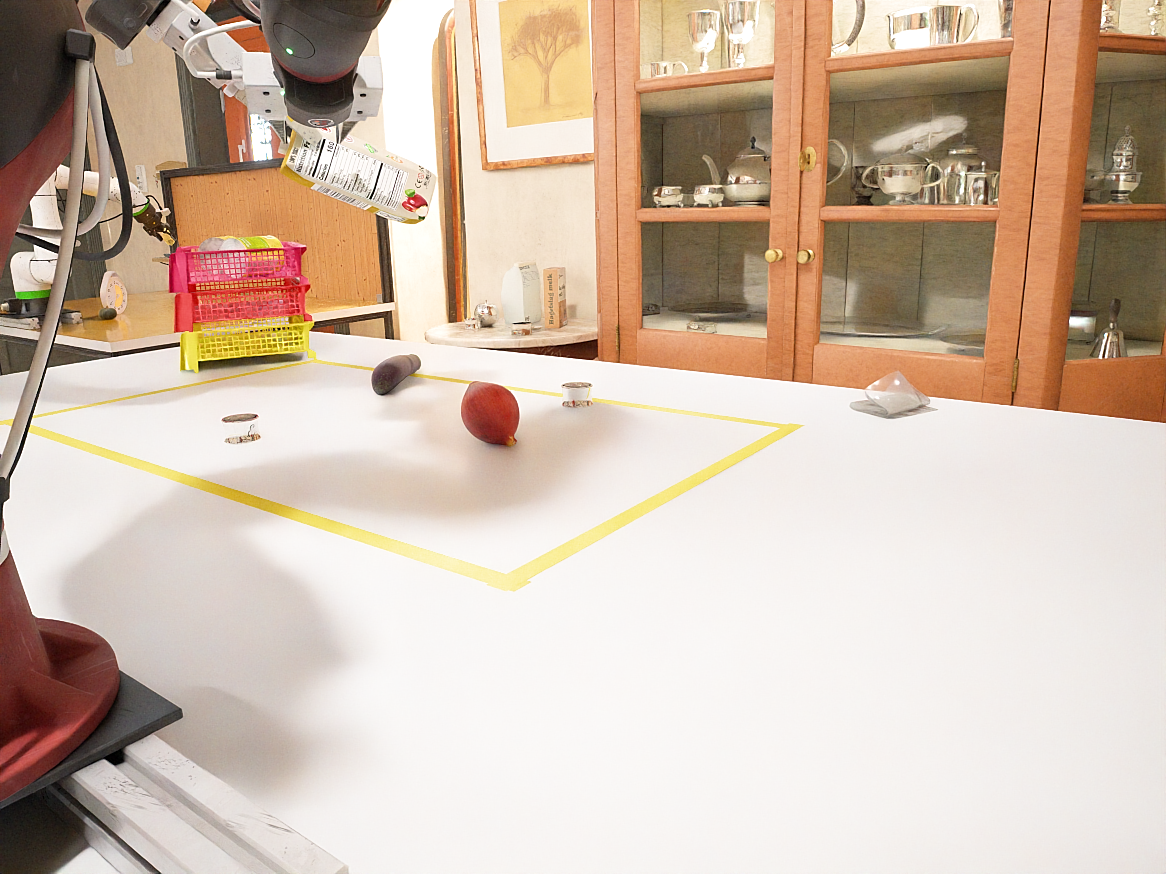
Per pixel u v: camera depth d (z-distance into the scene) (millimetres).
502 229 2570
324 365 1612
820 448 999
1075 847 373
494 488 884
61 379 1546
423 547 735
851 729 467
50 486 922
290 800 419
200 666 546
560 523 783
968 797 409
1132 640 549
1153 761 428
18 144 345
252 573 688
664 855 379
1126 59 1272
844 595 626
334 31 671
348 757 452
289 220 4225
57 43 358
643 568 682
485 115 2487
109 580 679
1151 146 1509
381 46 3842
